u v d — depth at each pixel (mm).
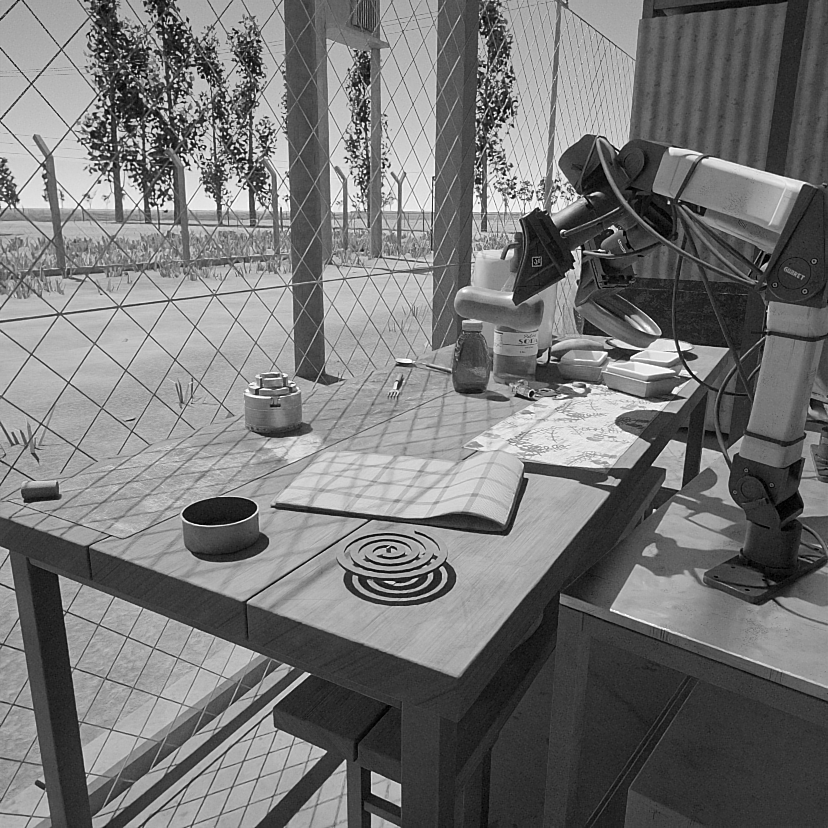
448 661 586
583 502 913
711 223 1118
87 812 1054
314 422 1241
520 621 684
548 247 970
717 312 911
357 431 1193
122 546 779
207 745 1272
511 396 1438
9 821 1251
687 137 3429
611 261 1153
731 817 969
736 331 2795
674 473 2346
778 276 809
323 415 1284
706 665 768
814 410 1283
